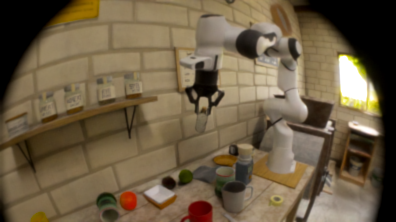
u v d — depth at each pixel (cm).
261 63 131.6
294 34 184.7
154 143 89.5
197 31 40.6
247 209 66.3
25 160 48.0
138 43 67.4
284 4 151.5
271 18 133.7
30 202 51.6
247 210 65.8
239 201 62.8
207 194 78.8
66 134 59.4
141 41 67.9
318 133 106.9
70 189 65.3
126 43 63.8
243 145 78.1
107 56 60.8
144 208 72.3
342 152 224.7
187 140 103.3
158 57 76.5
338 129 221.1
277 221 57.2
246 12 106.8
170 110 90.4
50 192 58.8
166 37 75.2
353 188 174.9
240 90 124.1
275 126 81.6
